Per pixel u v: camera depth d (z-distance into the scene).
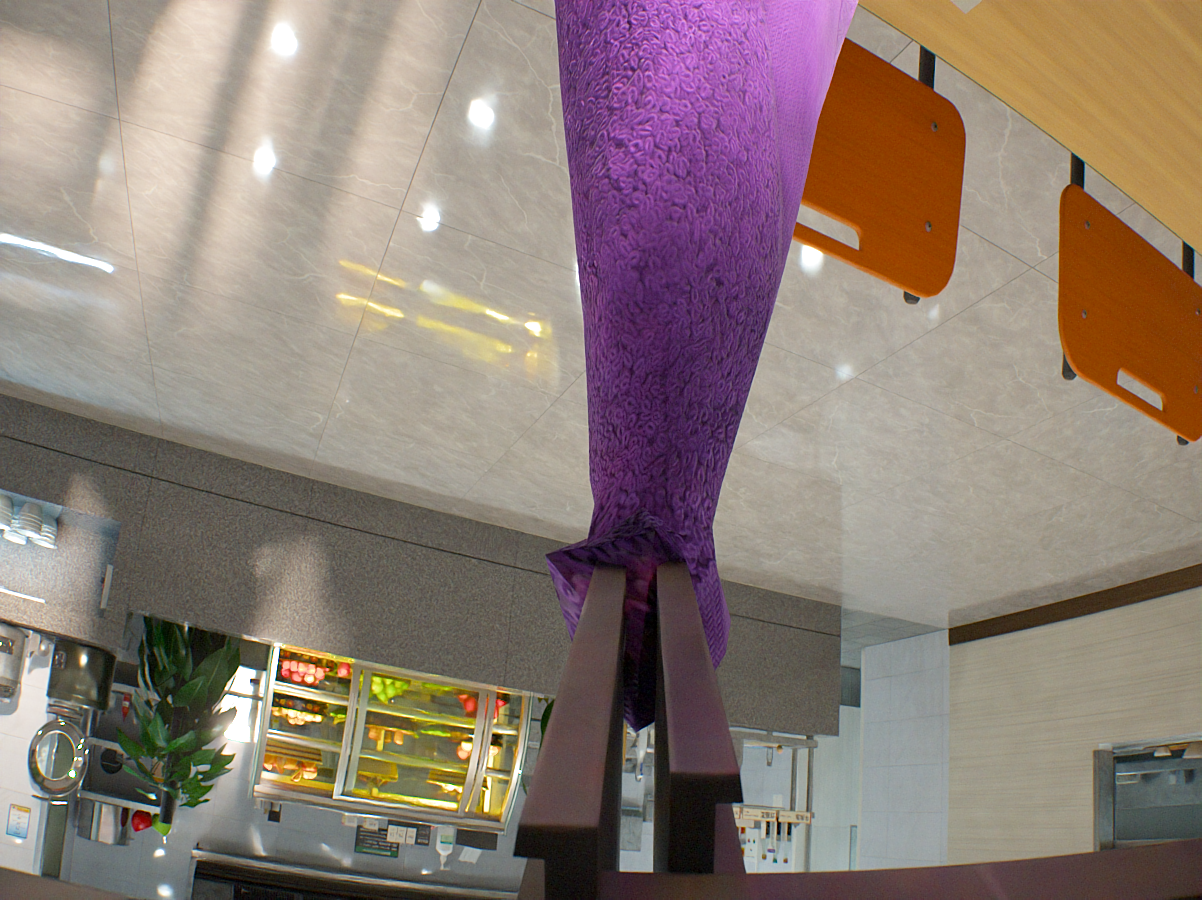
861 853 6.662
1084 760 4.916
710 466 0.128
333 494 4.562
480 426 3.660
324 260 2.596
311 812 7.399
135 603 3.995
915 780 6.284
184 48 1.811
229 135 2.086
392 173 2.192
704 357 0.127
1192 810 6.058
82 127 2.066
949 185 0.827
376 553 4.594
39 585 4.168
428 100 1.939
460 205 2.294
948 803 5.922
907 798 6.322
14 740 5.041
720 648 0.131
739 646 5.441
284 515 4.423
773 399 3.148
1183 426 0.994
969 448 3.342
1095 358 0.909
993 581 5.033
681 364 0.125
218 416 3.873
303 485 4.501
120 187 2.306
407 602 4.609
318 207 2.349
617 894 0.051
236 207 2.372
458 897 7.455
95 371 3.538
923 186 0.813
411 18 1.719
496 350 3.028
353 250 2.534
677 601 0.101
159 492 4.162
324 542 4.485
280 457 4.297
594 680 0.072
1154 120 0.643
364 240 2.482
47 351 3.391
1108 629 4.946
